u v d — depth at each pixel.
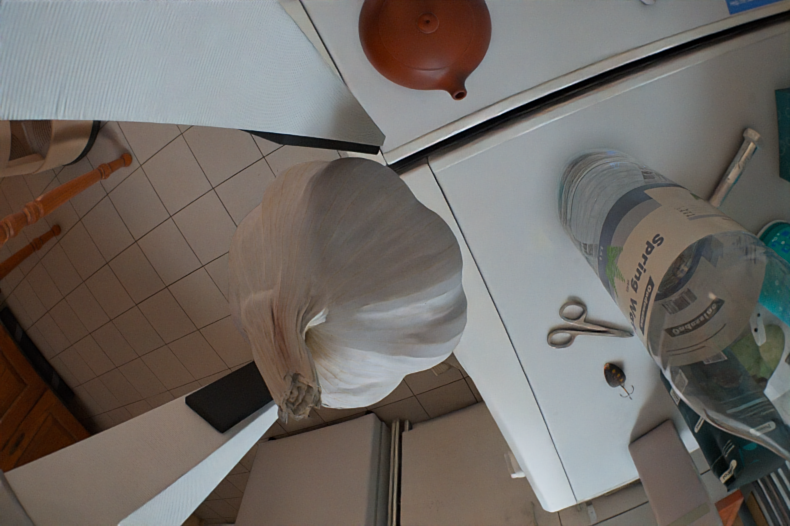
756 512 0.907
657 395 0.463
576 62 0.303
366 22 0.251
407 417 1.641
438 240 0.072
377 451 1.441
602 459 0.518
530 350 0.425
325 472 1.386
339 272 0.065
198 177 1.221
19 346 1.607
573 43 0.296
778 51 0.274
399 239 0.068
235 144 1.178
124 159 1.146
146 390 1.646
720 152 0.327
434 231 0.073
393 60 0.256
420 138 0.334
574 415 0.471
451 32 0.241
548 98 0.354
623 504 0.903
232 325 1.459
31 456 1.224
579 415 0.472
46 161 0.952
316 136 0.061
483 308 0.402
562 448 0.500
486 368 0.435
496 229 0.368
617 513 0.890
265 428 0.085
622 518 0.868
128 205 1.259
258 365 0.063
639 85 0.307
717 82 0.298
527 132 0.330
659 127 0.322
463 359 0.442
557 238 0.370
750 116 0.308
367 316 0.066
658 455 0.450
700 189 0.345
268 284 0.067
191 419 0.071
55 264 1.369
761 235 0.353
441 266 0.071
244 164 1.205
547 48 0.300
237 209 1.267
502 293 0.395
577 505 0.953
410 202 0.076
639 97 0.312
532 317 0.407
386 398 1.595
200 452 0.064
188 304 1.426
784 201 0.345
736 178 0.320
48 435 1.380
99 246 1.329
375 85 0.317
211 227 1.294
